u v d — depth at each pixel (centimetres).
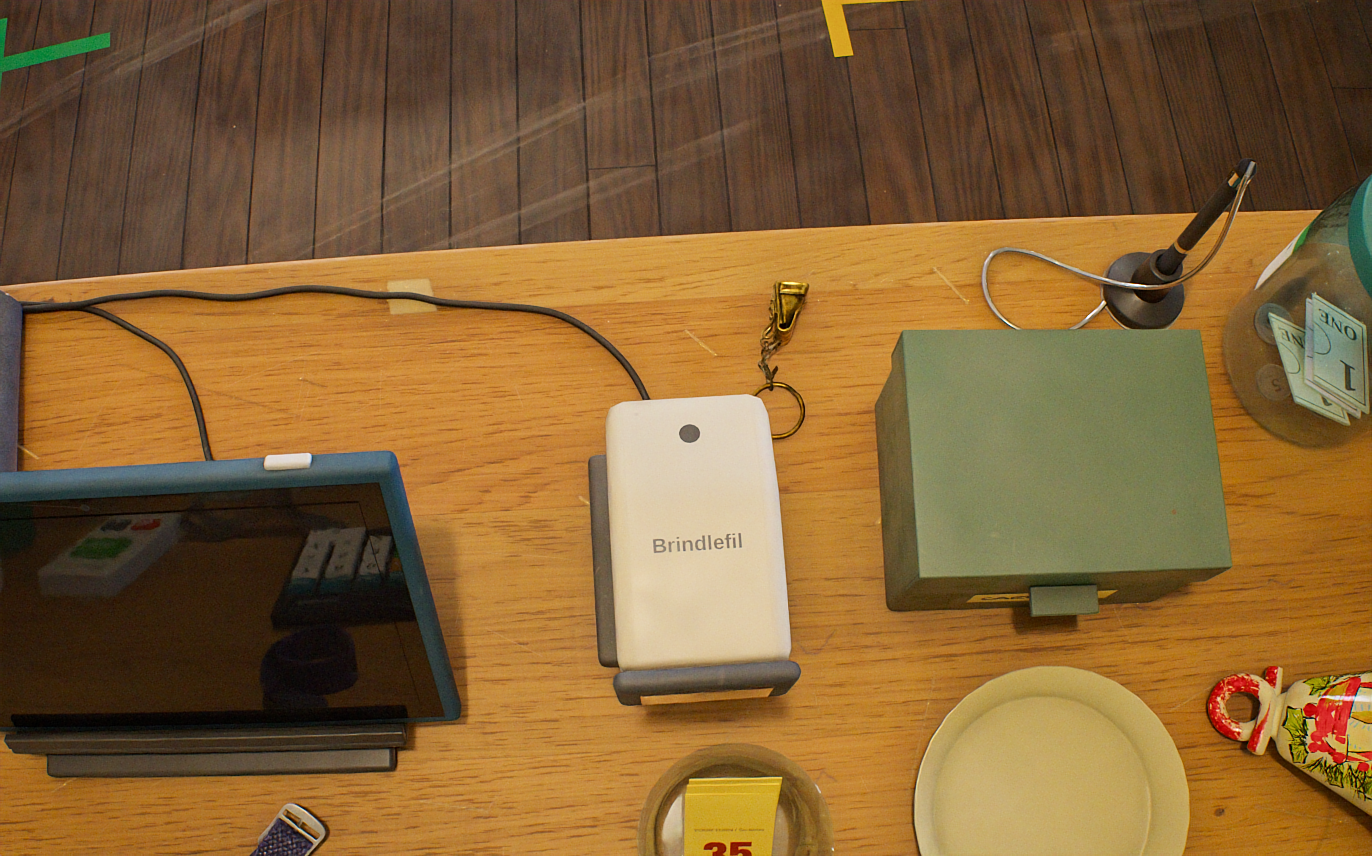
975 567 54.4
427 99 158.2
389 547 50.1
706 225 152.8
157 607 51.9
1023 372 57.2
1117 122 157.9
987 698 60.8
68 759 59.6
